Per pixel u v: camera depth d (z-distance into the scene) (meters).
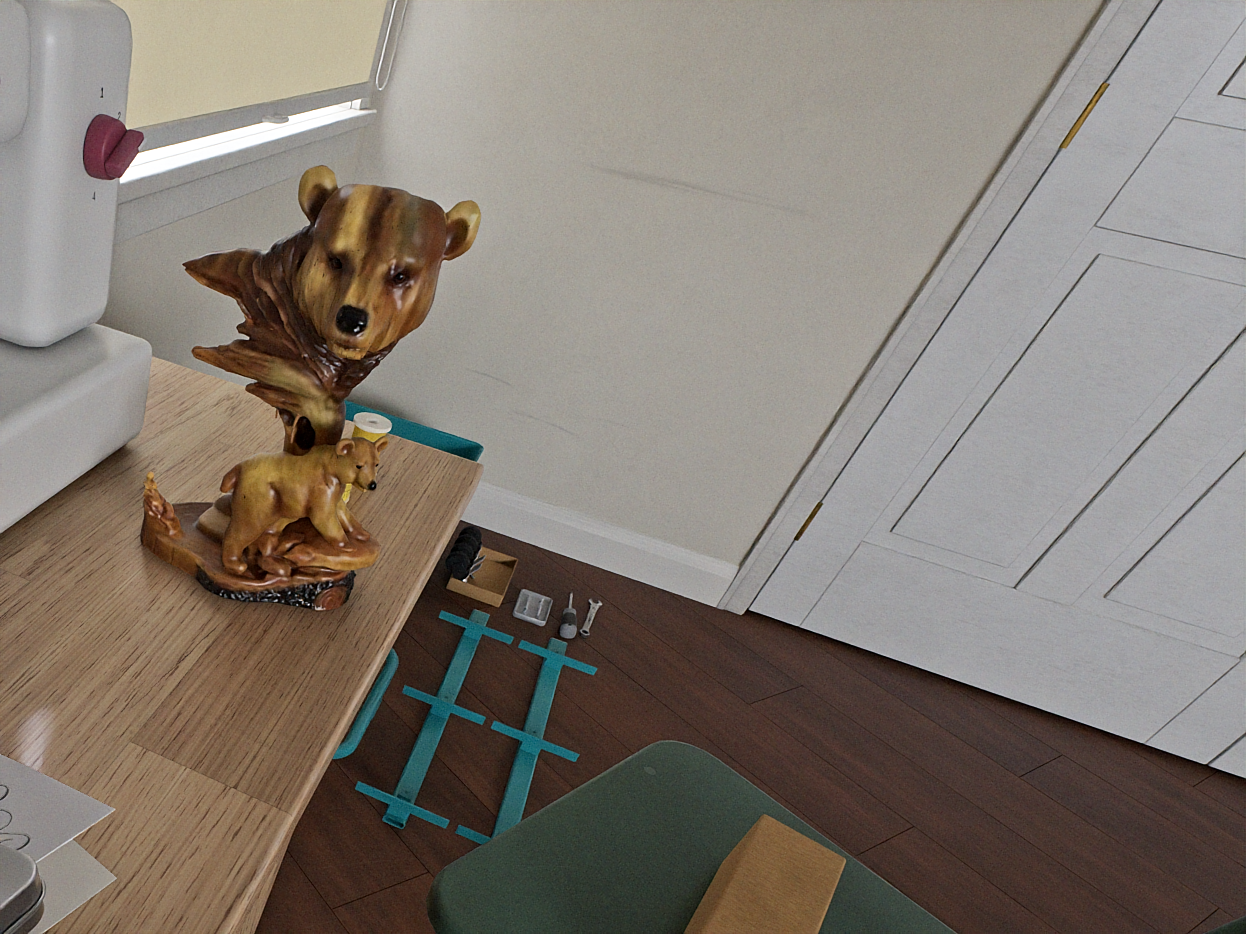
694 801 0.919
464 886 0.794
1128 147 1.475
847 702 1.902
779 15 1.569
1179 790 1.823
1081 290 1.589
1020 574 1.854
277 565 0.553
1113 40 1.413
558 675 1.812
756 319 1.812
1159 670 1.830
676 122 1.705
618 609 2.061
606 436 2.048
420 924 1.317
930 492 1.841
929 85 1.535
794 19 1.563
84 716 0.464
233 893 0.393
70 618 0.525
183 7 1.054
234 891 0.394
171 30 1.050
